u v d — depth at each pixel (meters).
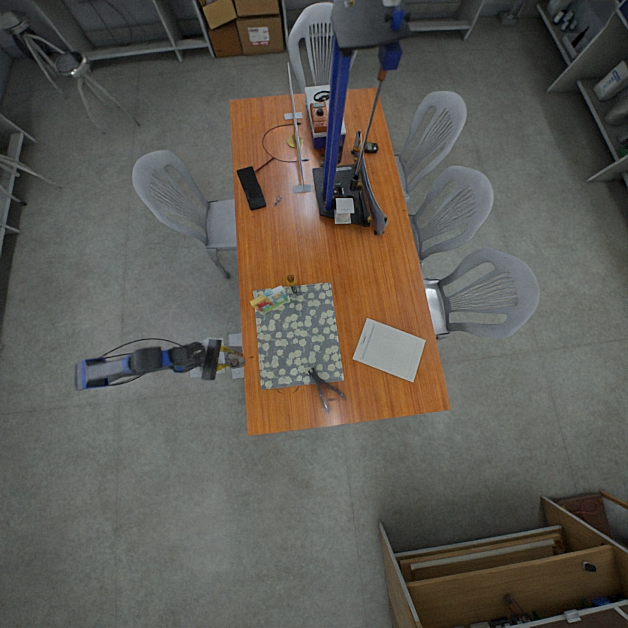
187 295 1.763
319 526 1.459
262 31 2.084
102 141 2.052
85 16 2.075
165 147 2.034
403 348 0.928
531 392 1.616
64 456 1.541
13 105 2.151
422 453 1.542
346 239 1.027
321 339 0.939
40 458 1.538
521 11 2.334
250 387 0.904
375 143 1.105
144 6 2.070
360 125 1.152
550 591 1.053
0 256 1.834
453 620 1.035
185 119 2.095
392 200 1.066
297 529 1.457
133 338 1.699
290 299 0.972
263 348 0.933
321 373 0.913
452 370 1.648
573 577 1.064
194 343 0.548
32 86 2.197
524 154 2.016
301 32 1.246
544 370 1.645
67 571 1.407
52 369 1.656
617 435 1.554
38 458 1.538
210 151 2.022
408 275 0.993
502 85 2.179
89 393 1.623
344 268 1.000
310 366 0.918
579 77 2.034
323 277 0.992
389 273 0.995
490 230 1.866
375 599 1.378
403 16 0.451
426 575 1.279
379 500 1.488
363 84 2.174
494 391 1.618
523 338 1.692
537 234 1.859
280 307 0.966
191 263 1.814
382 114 1.166
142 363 0.478
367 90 1.198
